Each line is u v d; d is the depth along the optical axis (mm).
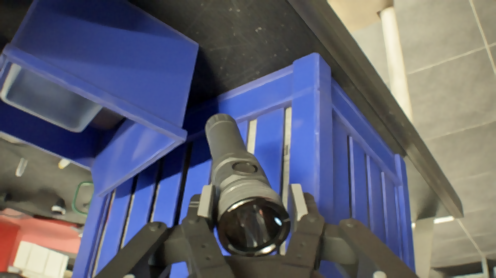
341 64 500
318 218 207
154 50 443
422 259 755
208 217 215
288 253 172
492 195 2417
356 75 514
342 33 479
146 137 496
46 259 4065
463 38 1423
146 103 412
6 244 1114
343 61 495
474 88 1637
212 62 519
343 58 491
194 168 530
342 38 474
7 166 840
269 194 227
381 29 1437
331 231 204
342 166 471
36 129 609
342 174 465
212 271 158
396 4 1338
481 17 1334
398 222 591
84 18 399
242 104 531
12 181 906
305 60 482
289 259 168
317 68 467
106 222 612
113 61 404
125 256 179
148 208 553
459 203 835
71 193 925
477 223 2792
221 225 223
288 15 444
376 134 600
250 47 490
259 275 168
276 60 505
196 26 470
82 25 395
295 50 487
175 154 571
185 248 204
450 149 2036
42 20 368
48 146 616
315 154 409
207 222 215
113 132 626
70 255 1415
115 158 564
